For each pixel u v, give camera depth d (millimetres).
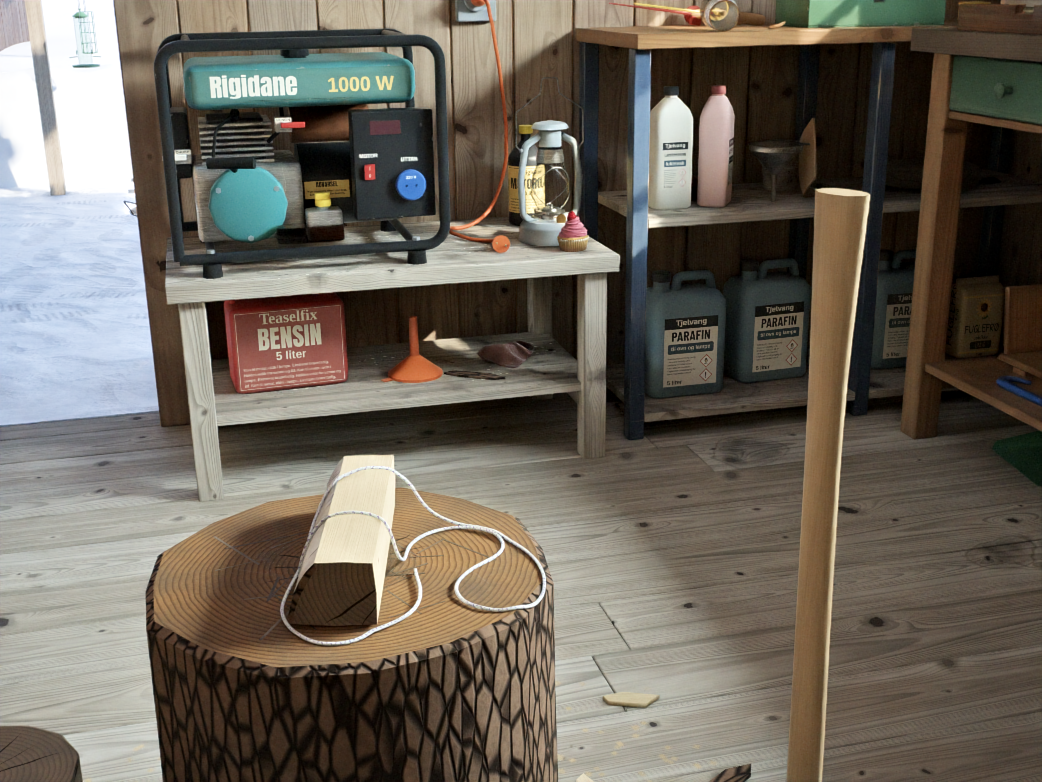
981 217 3291
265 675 1071
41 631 1988
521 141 2802
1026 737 1674
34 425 2926
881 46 2641
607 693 1792
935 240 2610
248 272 2416
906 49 3091
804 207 2731
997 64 2353
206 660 1097
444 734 1125
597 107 2870
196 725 1132
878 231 2772
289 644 1110
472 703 1135
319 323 2586
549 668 1242
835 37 2584
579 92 2885
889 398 3026
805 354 2989
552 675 1253
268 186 2406
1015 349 2658
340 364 2627
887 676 1825
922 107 3150
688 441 2764
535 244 2627
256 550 1296
